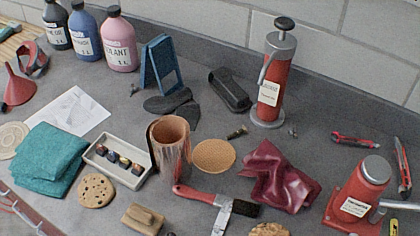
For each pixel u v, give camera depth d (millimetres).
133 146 757
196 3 875
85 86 926
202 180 724
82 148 738
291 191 676
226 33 897
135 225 611
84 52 972
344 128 829
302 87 864
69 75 961
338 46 749
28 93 884
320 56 795
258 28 833
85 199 668
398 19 619
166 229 642
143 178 707
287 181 692
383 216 652
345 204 585
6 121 829
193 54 983
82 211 660
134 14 1018
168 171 670
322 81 817
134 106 874
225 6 837
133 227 611
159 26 972
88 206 660
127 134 809
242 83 939
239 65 924
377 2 622
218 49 922
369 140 785
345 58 760
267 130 823
